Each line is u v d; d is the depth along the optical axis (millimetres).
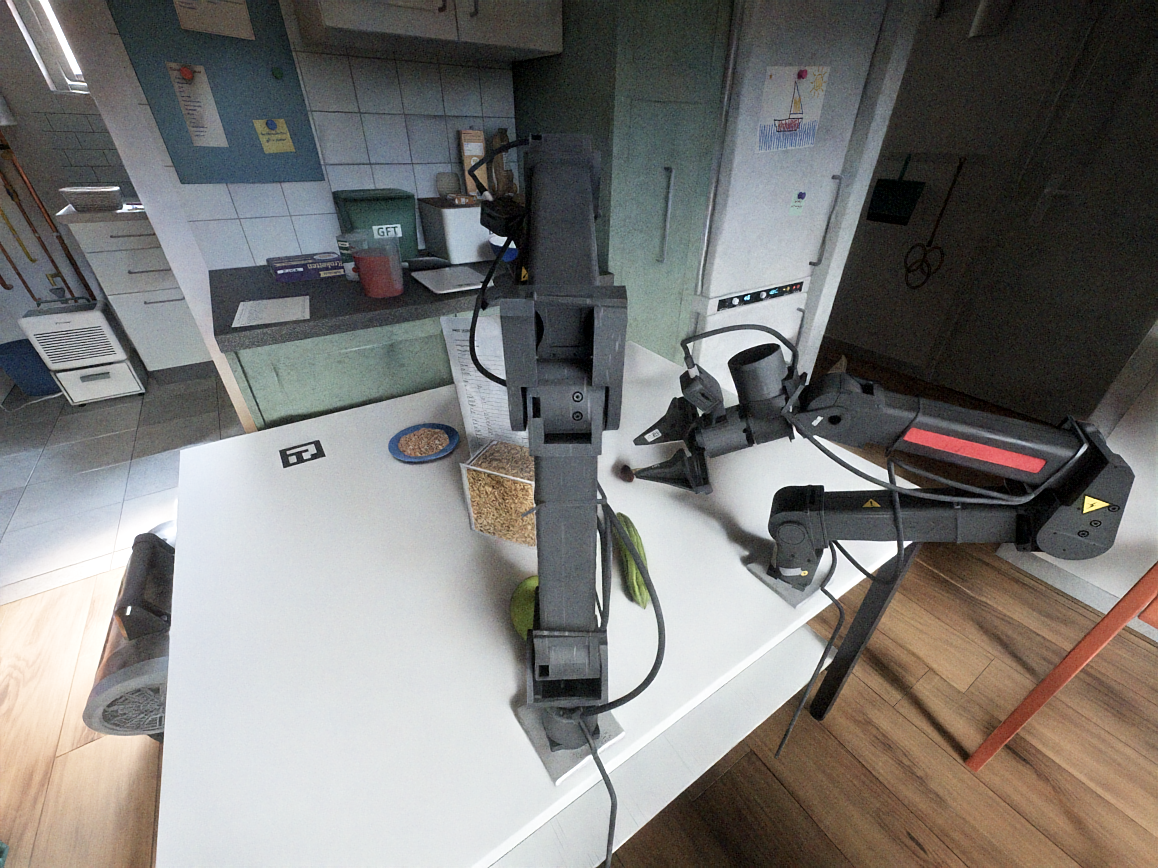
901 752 1192
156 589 1143
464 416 846
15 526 1805
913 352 2986
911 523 566
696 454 608
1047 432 491
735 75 1386
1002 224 2464
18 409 2514
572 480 387
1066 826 1076
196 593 673
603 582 444
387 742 515
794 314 2037
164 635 1066
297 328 1059
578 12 1271
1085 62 2096
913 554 914
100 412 2506
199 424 2422
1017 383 2594
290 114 1342
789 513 622
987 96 2381
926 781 1141
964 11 2364
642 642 618
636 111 1305
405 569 714
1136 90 2004
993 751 1112
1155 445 1351
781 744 845
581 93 1354
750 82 1377
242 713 538
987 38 2325
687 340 530
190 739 516
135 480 2041
